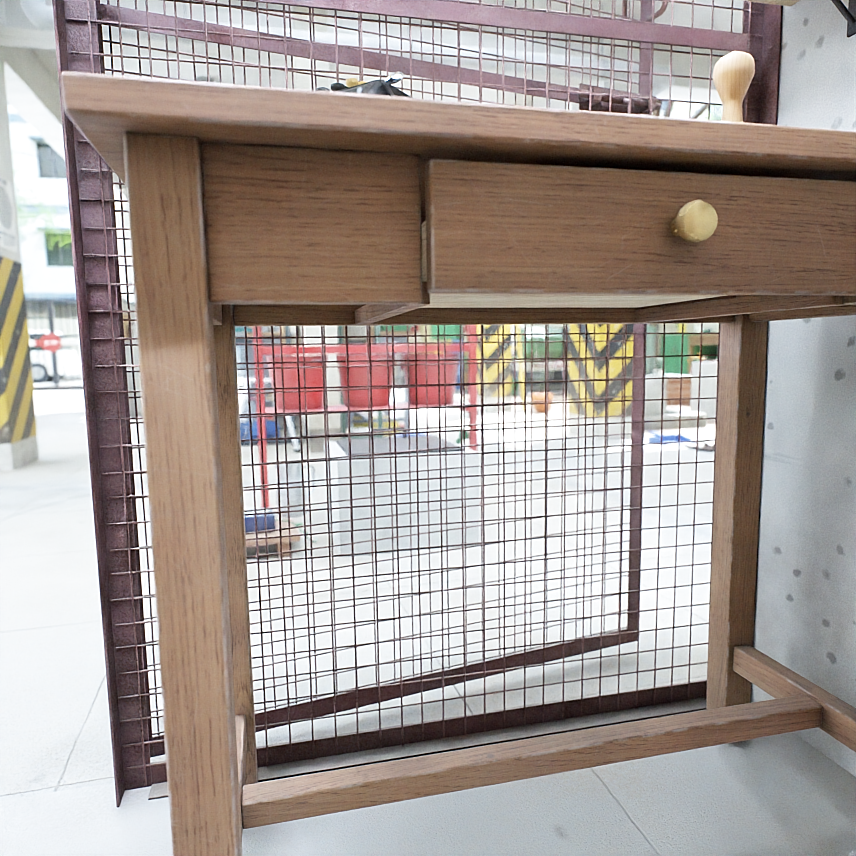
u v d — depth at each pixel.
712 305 0.751
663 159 0.495
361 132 0.424
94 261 0.842
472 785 0.729
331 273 0.465
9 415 3.652
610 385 4.468
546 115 0.449
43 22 3.248
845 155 0.508
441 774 0.719
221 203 0.442
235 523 0.801
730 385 0.963
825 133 0.502
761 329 0.945
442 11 0.898
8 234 3.746
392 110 0.424
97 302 0.849
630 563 1.282
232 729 0.485
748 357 0.945
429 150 0.463
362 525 1.984
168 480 0.443
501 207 0.469
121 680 0.910
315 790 0.688
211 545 0.455
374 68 0.980
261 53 3.856
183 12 3.697
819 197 0.529
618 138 0.463
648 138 0.468
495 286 0.474
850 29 0.876
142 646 0.908
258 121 0.407
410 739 1.022
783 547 1.038
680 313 0.809
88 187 0.831
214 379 0.466
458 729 1.040
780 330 1.024
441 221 0.460
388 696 1.099
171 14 3.684
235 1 3.753
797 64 0.970
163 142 0.419
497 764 0.733
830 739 0.966
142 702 0.920
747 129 0.486
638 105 1.157
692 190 0.502
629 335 4.459
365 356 2.510
